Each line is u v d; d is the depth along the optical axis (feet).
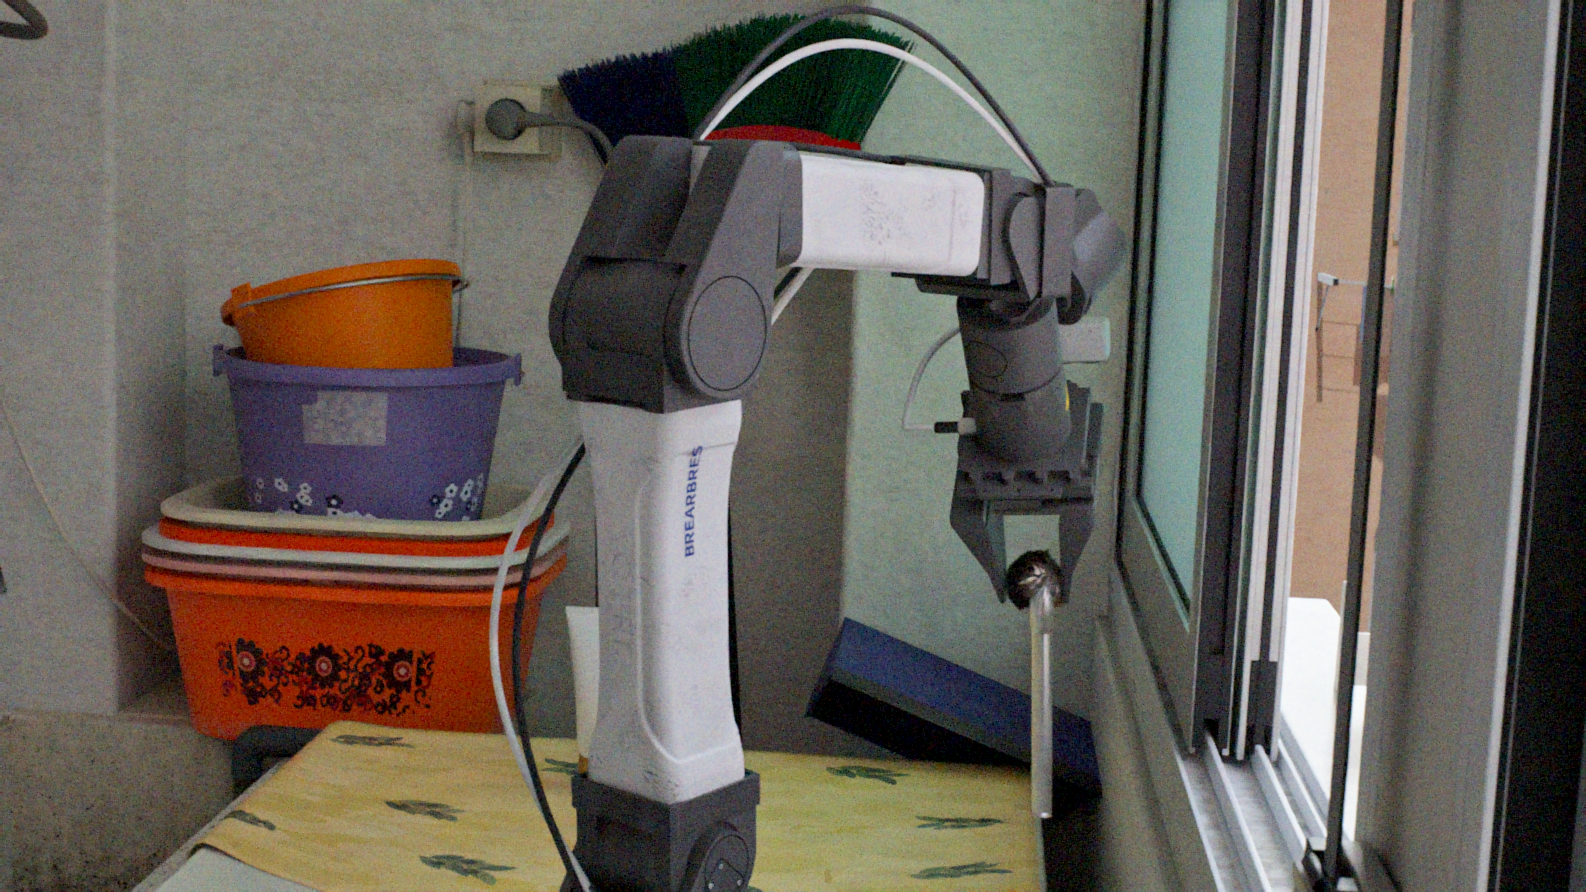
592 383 3.397
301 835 5.124
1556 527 1.817
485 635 6.586
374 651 6.561
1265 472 4.191
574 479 7.407
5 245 6.813
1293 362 4.158
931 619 6.595
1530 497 1.757
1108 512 6.498
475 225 7.321
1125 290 6.381
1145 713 5.023
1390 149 2.045
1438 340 2.066
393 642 6.549
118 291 6.847
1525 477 1.756
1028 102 6.366
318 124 7.322
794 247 3.484
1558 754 1.842
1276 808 3.934
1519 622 1.772
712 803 3.490
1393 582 2.225
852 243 3.648
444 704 6.603
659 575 3.400
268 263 7.401
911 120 6.403
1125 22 6.312
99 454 6.876
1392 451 2.258
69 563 6.933
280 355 6.651
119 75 6.762
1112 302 6.422
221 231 7.400
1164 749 4.530
